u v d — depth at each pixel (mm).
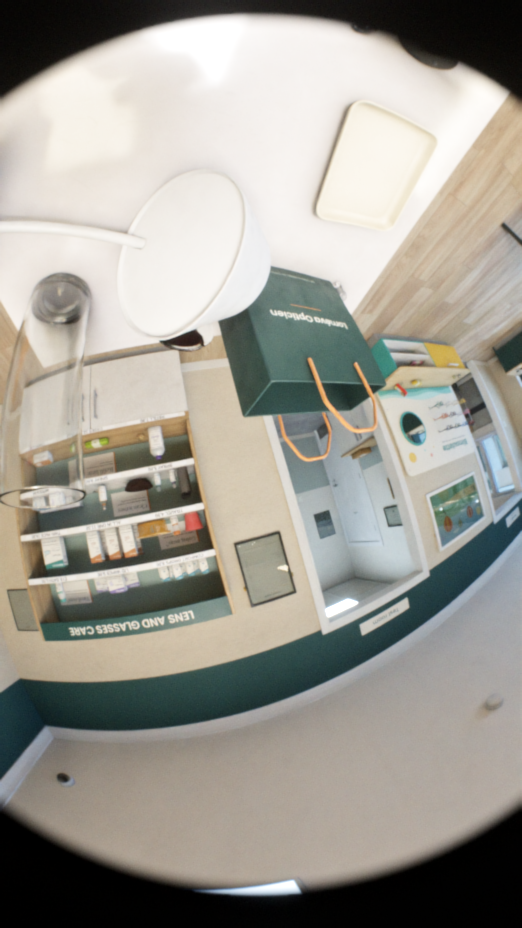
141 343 456
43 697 942
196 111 104
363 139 149
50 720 867
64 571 1332
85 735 895
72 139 82
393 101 78
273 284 343
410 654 1505
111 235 207
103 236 203
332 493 4555
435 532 2041
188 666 1346
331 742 877
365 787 458
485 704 616
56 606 1238
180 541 1585
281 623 1570
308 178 216
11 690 766
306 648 1542
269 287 336
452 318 2055
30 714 771
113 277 297
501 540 2268
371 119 115
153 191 195
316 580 1704
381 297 1694
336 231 310
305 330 329
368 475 3537
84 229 183
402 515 2114
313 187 231
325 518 4385
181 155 158
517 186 472
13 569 1227
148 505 1604
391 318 1976
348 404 440
